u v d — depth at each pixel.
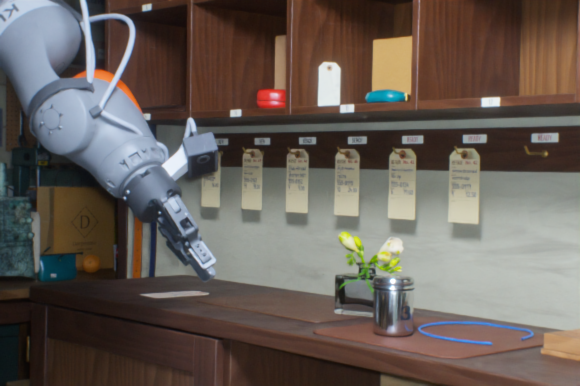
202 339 1.778
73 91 1.495
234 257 2.346
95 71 1.578
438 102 1.574
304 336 1.597
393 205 1.933
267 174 2.264
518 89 1.777
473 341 1.545
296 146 2.167
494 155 1.802
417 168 1.927
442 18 1.637
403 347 1.496
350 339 1.557
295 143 2.170
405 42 1.859
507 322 1.791
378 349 1.489
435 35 1.627
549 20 1.738
